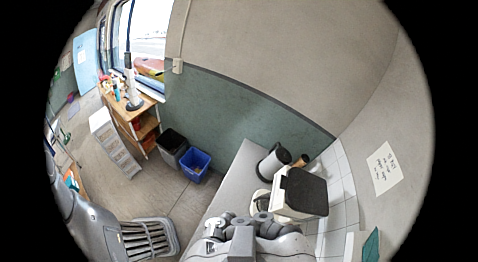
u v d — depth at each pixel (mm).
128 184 995
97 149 966
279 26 418
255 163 809
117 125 1289
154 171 1283
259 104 753
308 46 429
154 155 1428
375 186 229
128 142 1354
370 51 244
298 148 845
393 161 172
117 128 1390
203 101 902
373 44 202
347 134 557
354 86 425
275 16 386
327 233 331
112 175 928
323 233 353
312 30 363
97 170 803
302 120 702
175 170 1416
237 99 788
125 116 832
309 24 348
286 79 591
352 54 329
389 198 128
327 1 200
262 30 462
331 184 517
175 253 647
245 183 682
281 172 469
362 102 443
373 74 309
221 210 530
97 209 134
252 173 746
